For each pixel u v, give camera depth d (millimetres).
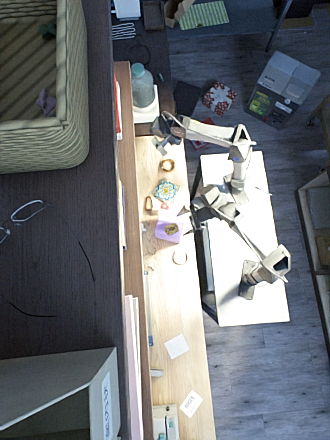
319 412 1845
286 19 2617
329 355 1907
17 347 337
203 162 1333
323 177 1869
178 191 1253
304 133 2336
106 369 279
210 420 1050
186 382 1081
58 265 360
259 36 2576
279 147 2306
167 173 1289
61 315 346
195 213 954
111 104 417
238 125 876
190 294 1160
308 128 2348
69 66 296
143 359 626
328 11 2639
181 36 2284
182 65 2499
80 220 374
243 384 1885
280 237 2125
